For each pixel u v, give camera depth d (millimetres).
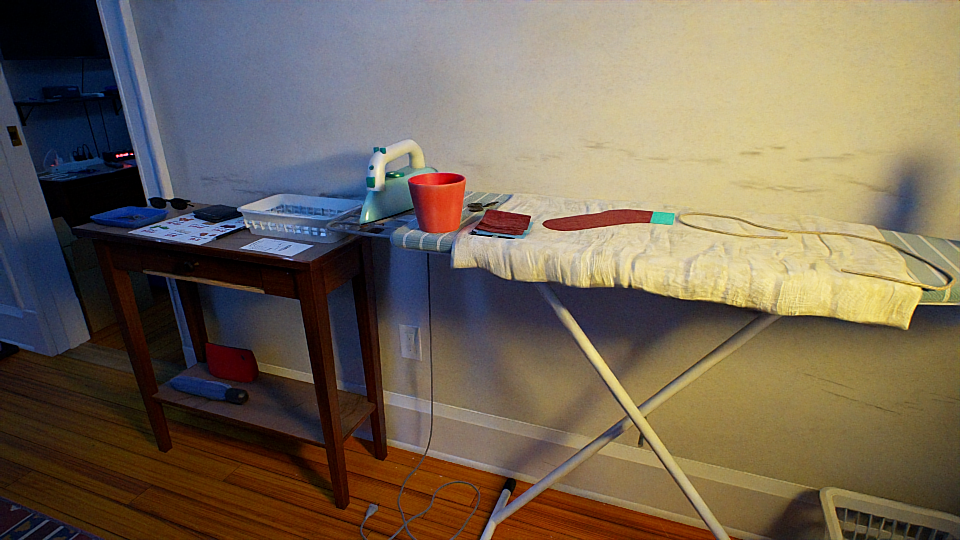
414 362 1664
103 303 2595
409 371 1684
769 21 1038
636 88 1165
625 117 1193
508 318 1486
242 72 1514
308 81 1448
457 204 998
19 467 1732
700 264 839
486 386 1596
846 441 1271
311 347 1354
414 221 1089
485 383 1594
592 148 1243
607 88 1186
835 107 1049
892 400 1202
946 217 1047
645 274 858
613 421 1482
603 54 1164
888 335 1158
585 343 1109
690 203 1208
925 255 874
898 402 1199
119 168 3105
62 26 2930
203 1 1478
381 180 1113
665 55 1122
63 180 2822
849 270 798
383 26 1319
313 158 1531
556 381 1502
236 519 1526
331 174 1528
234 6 1449
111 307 2635
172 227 1471
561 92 1223
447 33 1269
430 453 1748
